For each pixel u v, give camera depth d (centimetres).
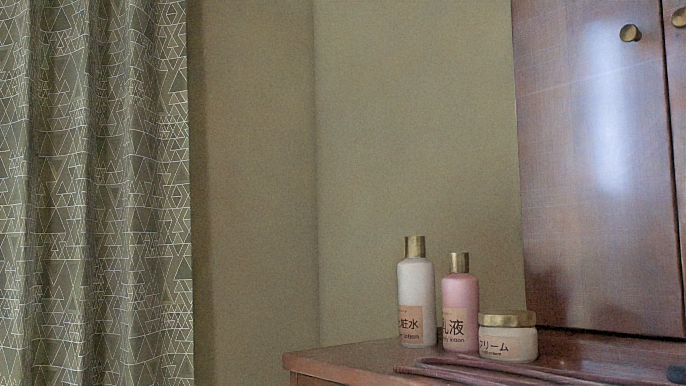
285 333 135.8
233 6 135.0
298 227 140.5
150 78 111.0
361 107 133.0
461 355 74.4
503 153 103.2
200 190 126.2
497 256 103.3
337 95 139.9
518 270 100.0
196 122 127.0
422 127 118.3
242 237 131.3
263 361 131.8
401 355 78.8
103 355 107.4
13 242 94.6
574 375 62.3
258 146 135.8
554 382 61.2
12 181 96.2
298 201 141.1
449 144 112.7
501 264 102.6
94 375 106.7
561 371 63.5
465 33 110.8
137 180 104.6
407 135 121.5
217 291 126.6
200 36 129.3
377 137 128.5
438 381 62.9
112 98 111.1
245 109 134.5
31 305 98.1
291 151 141.1
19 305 92.4
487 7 107.1
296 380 81.7
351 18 137.0
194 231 124.6
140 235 104.5
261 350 131.7
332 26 142.5
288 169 140.2
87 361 99.8
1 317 95.3
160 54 115.9
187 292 110.8
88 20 102.1
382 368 70.5
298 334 137.9
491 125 105.4
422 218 117.4
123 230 105.9
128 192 103.6
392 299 123.0
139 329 102.8
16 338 92.1
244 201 132.4
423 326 84.6
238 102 133.6
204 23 130.2
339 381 73.2
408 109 121.6
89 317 101.7
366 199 130.5
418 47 120.1
